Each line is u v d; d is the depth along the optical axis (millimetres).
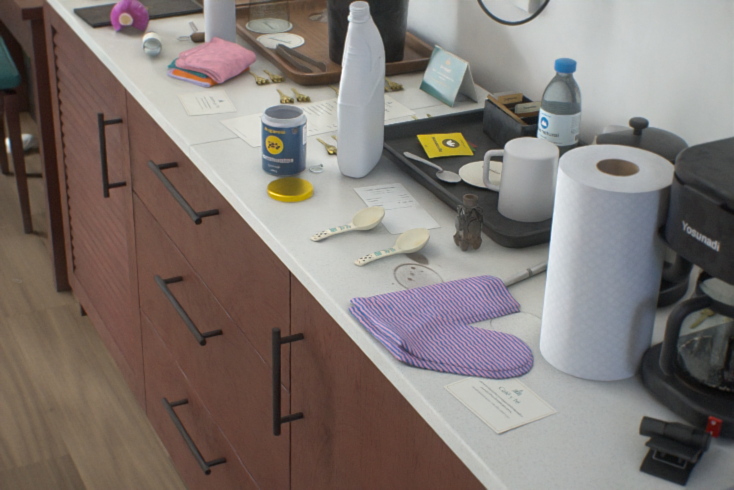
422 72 2269
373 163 1872
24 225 3491
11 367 2924
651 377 1369
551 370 1423
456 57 2123
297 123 1829
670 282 1560
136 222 2388
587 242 1337
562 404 1364
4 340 3025
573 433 1318
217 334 2023
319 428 1709
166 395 2428
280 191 1795
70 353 2982
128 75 2215
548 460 1277
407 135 1992
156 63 2273
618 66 1886
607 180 1325
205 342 2000
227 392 2062
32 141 3995
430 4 2363
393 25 2231
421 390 1381
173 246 2190
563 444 1301
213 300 2037
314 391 1700
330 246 1671
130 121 2291
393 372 1423
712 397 1324
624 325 1376
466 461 1300
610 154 1385
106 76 2388
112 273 2676
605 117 1939
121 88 2305
